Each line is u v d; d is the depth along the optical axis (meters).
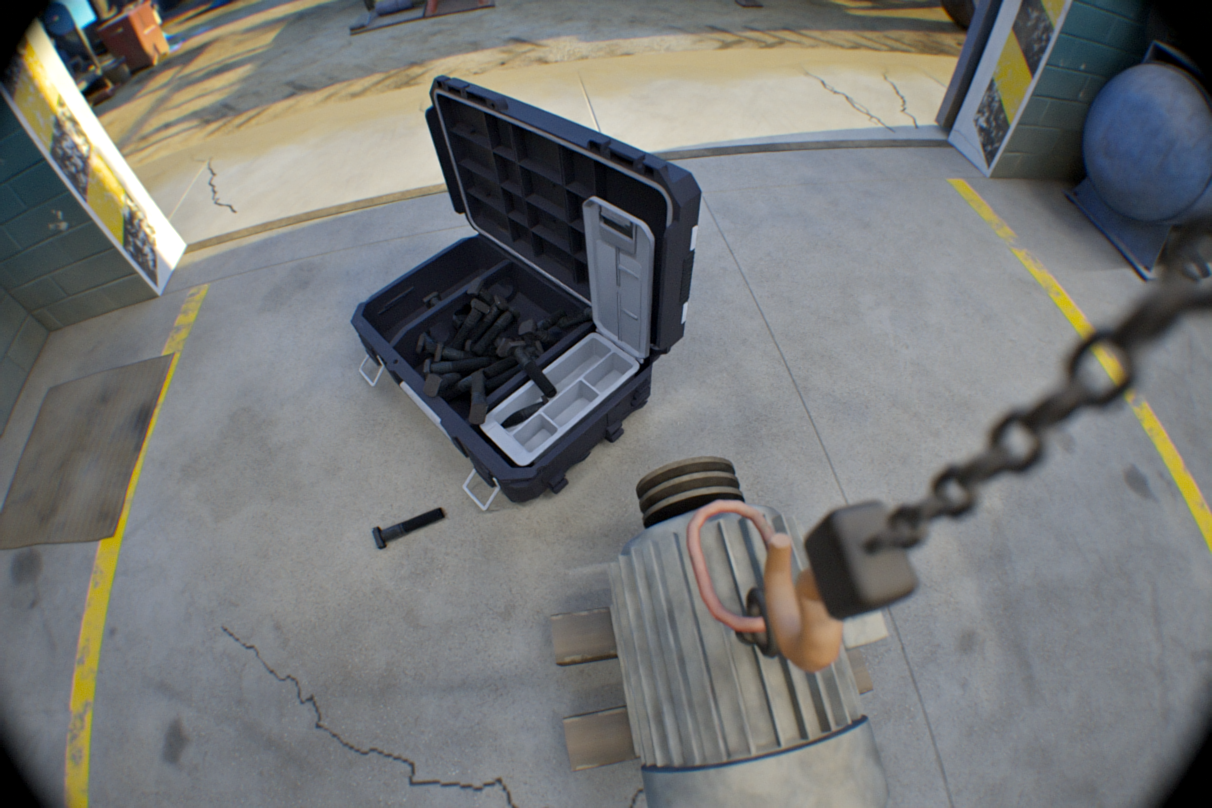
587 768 0.571
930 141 1.463
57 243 0.969
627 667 0.513
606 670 0.687
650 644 0.462
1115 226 1.164
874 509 0.218
